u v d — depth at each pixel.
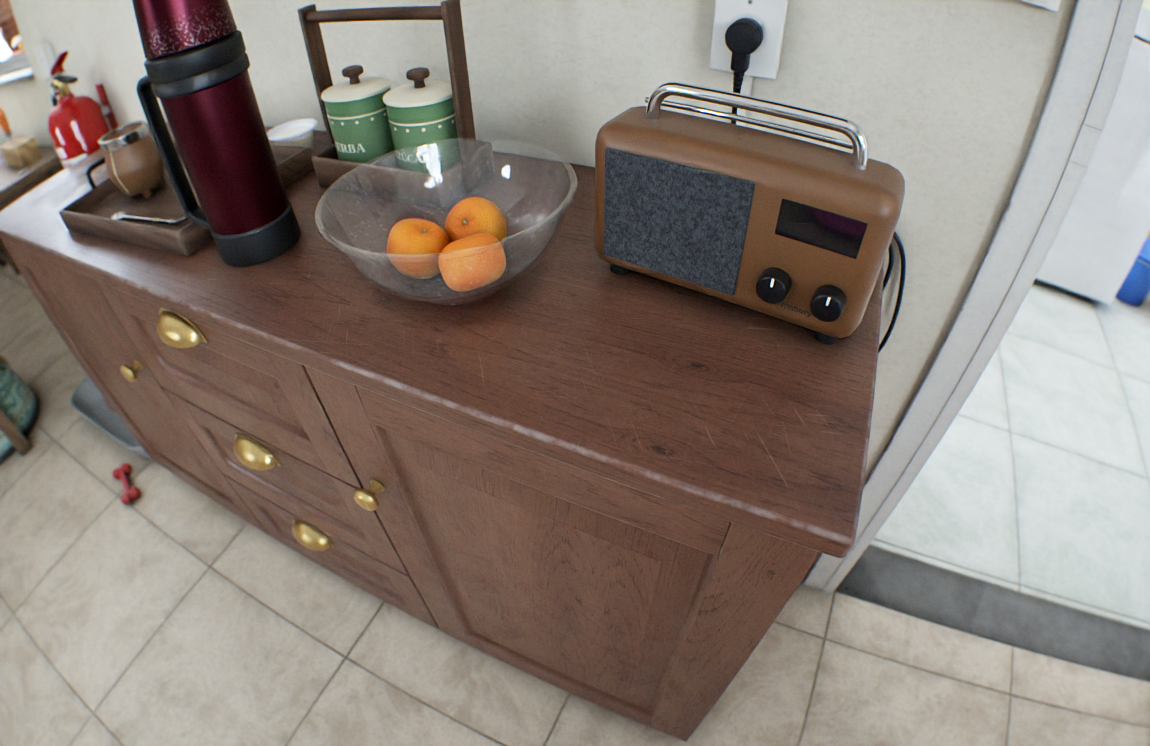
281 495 0.926
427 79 0.777
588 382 0.465
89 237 0.704
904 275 0.660
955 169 0.559
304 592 1.211
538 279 0.568
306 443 0.696
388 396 0.487
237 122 0.510
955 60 0.485
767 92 0.603
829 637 1.113
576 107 0.718
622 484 0.448
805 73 0.569
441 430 0.515
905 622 1.120
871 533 0.994
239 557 1.269
